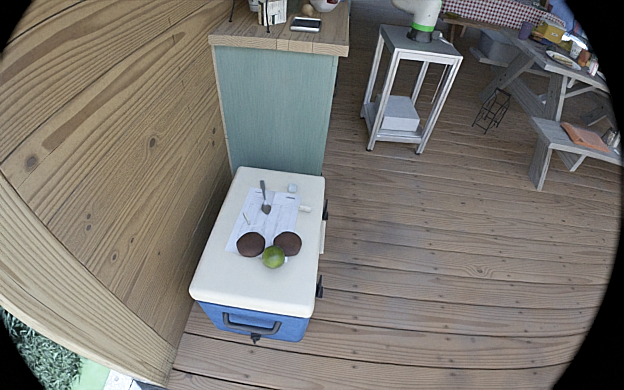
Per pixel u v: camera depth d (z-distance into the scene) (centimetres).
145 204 73.9
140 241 73.4
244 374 101.0
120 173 62.1
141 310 76.5
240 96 114.4
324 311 119.7
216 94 114.0
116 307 64.7
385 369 104.2
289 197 109.5
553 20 315.4
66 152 45.9
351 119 225.3
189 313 113.6
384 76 286.0
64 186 46.4
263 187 111.5
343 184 173.7
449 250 144.1
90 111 50.3
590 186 186.4
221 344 108.0
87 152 51.1
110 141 57.3
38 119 39.1
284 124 121.5
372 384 100.4
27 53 34.4
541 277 133.3
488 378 100.9
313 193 111.7
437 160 195.0
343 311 120.0
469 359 106.5
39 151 40.2
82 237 52.1
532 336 112.5
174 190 89.5
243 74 107.2
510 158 202.5
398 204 164.6
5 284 34.6
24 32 33.0
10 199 35.6
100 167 55.3
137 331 74.8
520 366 103.2
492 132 225.9
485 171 189.9
